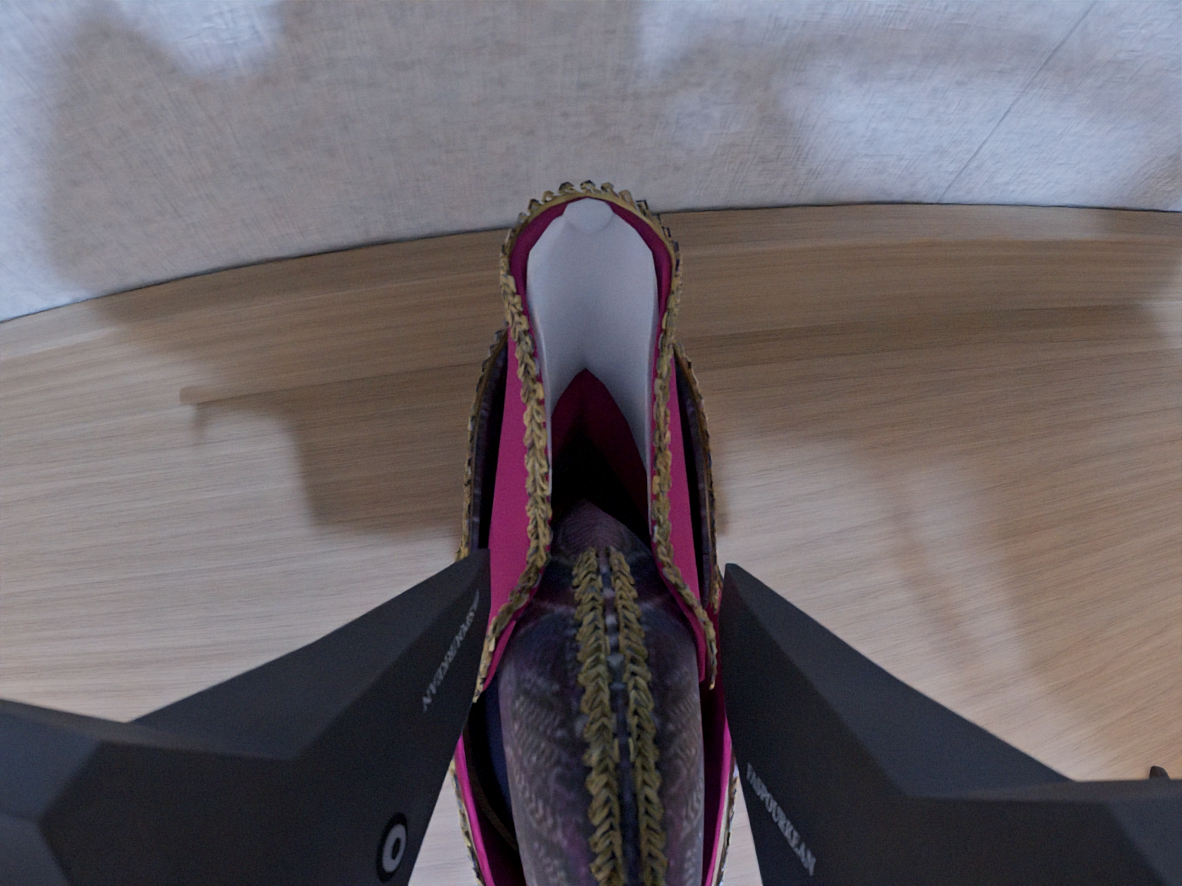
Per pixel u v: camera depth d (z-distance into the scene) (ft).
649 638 0.316
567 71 0.379
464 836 0.372
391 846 0.223
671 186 0.503
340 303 0.507
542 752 0.294
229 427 0.625
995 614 0.612
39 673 0.541
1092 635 0.609
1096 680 0.595
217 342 0.524
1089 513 0.648
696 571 0.410
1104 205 0.577
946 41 0.372
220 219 0.444
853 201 0.549
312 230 0.481
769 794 0.245
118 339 0.484
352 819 0.196
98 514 0.591
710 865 0.378
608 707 0.278
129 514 0.593
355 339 0.566
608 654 0.294
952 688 0.589
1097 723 0.582
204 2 0.277
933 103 0.432
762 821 0.252
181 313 0.481
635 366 0.401
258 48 0.316
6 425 0.575
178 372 0.558
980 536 0.634
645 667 0.296
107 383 0.547
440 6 0.318
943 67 0.395
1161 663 0.602
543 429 0.337
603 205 0.376
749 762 0.272
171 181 0.394
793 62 0.389
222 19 0.291
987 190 0.545
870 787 0.173
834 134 0.461
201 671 0.557
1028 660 0.599
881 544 0.627
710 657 0.372
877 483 0.644
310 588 0.586
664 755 0.279
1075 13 0.343
